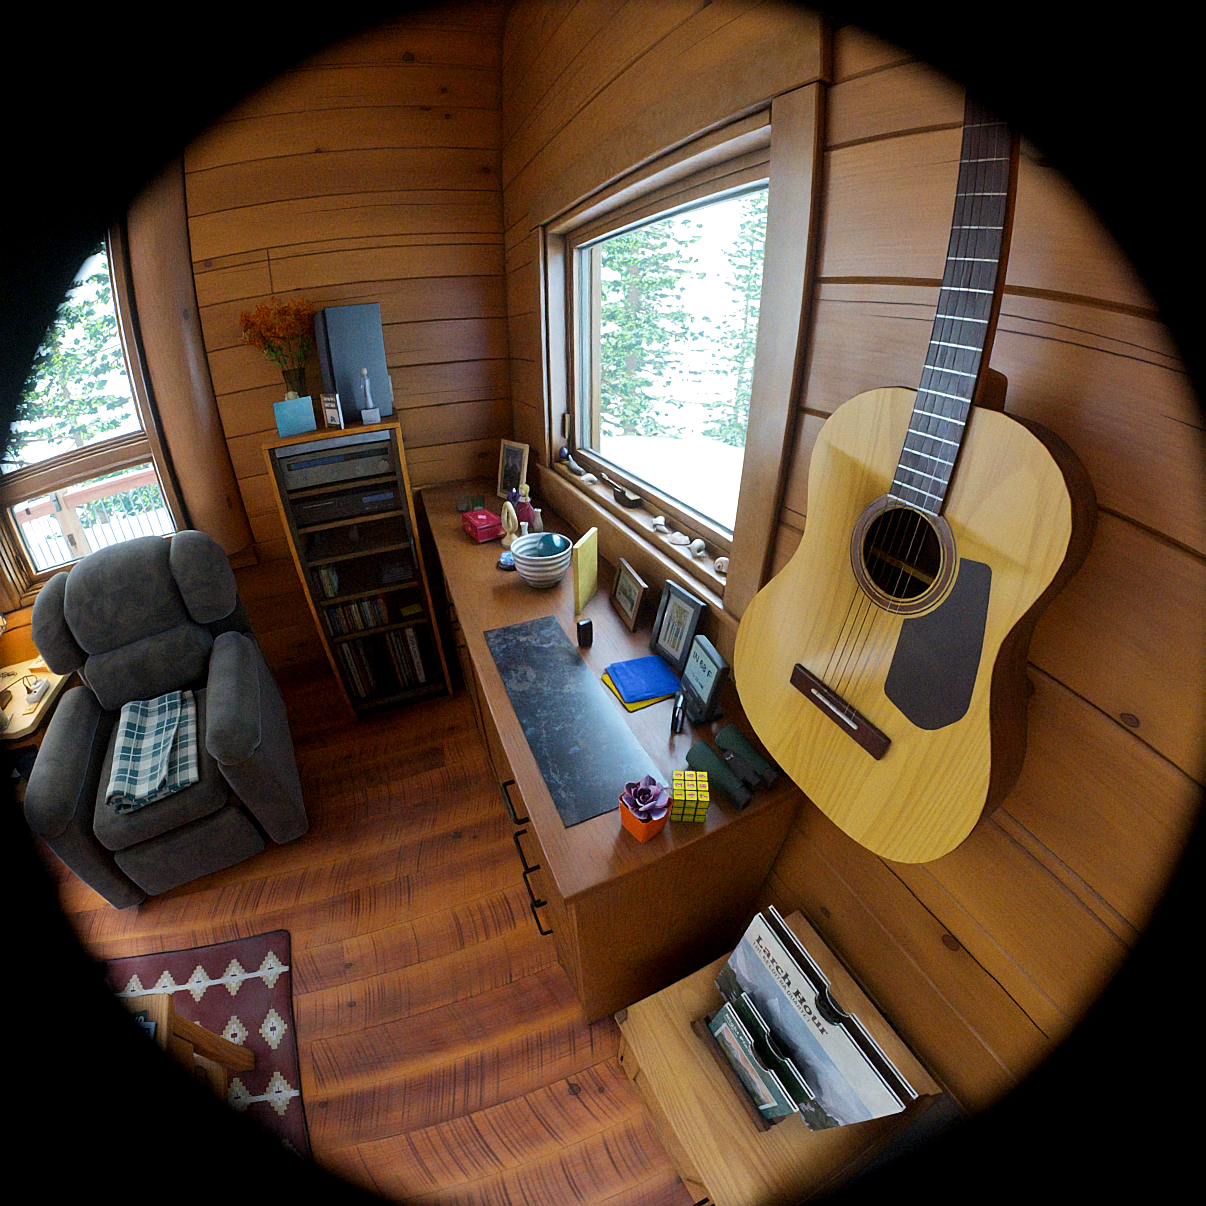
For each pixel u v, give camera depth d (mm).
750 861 872
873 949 706
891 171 403
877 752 456
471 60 1289
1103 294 265
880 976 692
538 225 1342
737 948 644
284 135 1174
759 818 770
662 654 1058
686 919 895
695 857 732
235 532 1813
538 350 1604
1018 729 374
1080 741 376
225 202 1209
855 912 743
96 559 1256
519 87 1256
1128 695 325
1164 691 290
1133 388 270
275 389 1666
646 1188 720
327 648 1836
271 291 1473
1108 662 343
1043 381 348
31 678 1304
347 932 1260
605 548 1481
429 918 1338
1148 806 303
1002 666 349
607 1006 1048
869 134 403
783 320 616
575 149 1042
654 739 852
